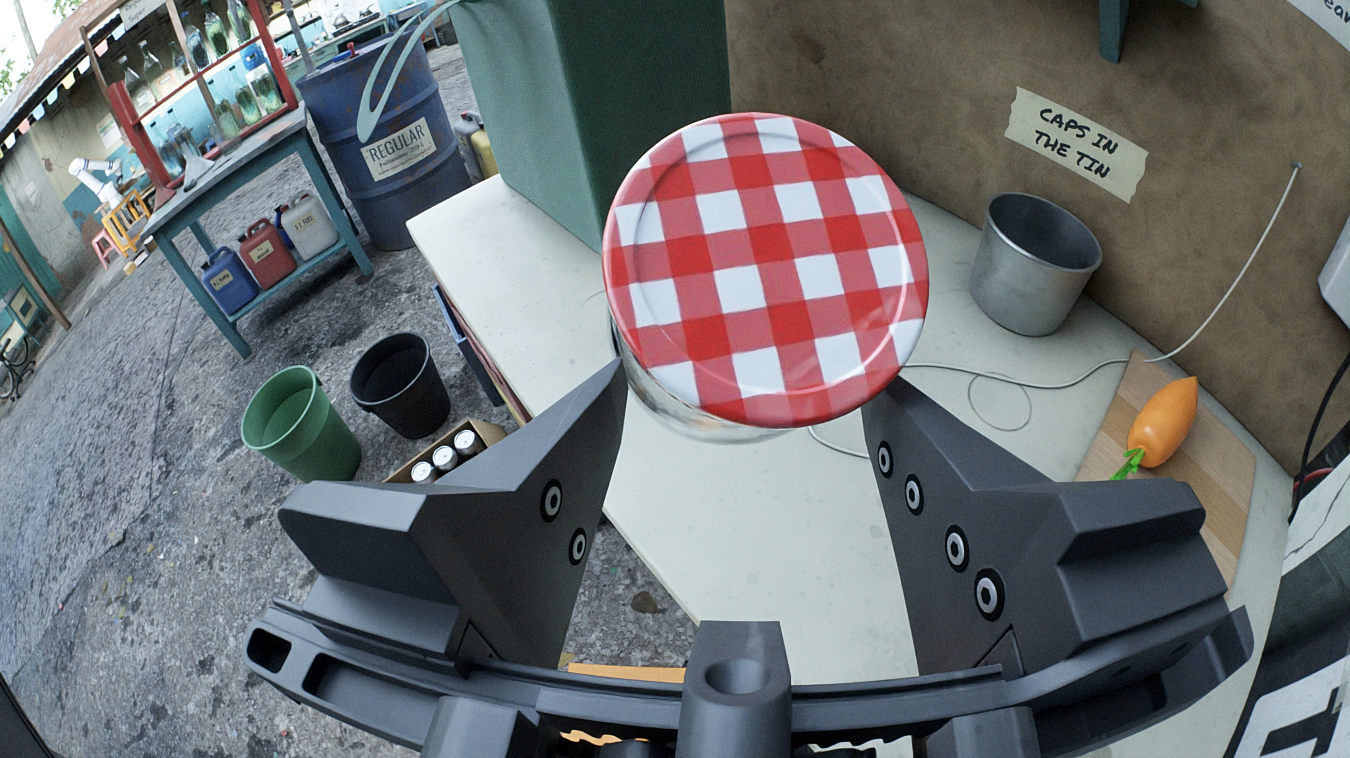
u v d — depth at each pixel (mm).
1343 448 677
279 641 66
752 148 97
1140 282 299
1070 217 317
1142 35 188
